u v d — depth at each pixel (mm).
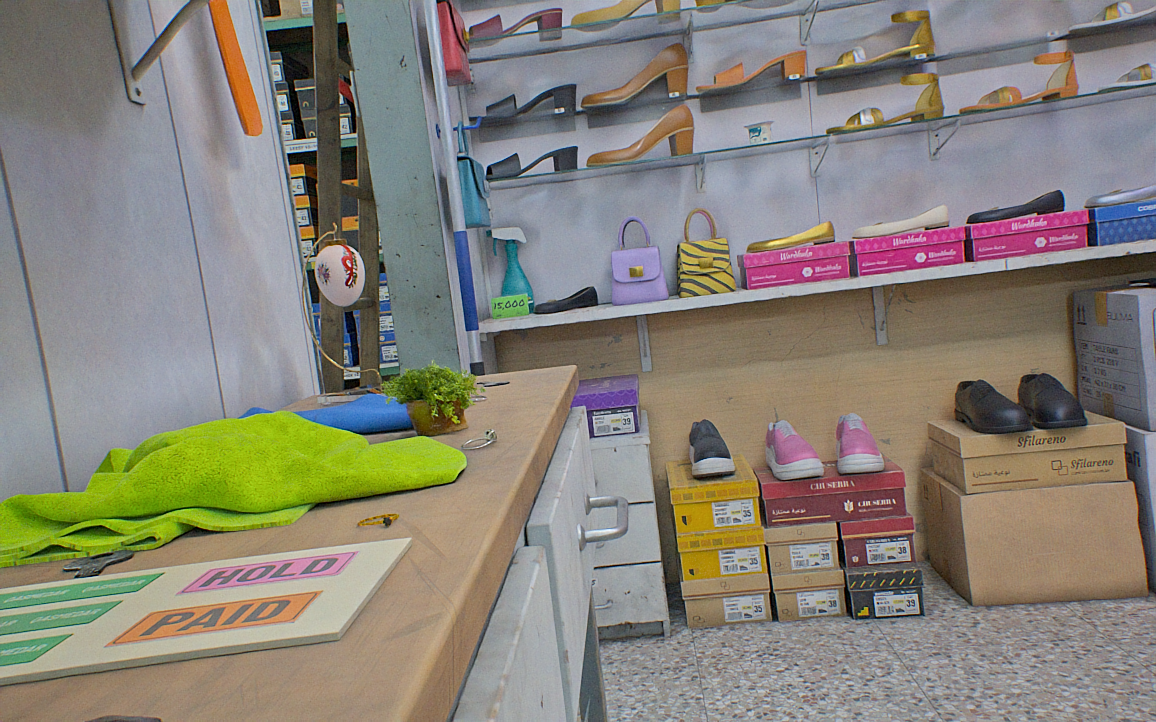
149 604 379
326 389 2379
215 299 935
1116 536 2296
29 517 524
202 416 880
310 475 517
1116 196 2367
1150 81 2305
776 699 1971
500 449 625
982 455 2295
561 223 2605
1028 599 2323
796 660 2137
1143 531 2333
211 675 306
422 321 2102
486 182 2195
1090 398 2501
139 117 840
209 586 390
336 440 629
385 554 402
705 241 2403
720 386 2651
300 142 3976
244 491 508
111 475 592
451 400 713
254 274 1036
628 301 2411
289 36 4181
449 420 717
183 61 939
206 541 480
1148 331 2245
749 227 2581
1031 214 2544
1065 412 2257
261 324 1038
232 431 589
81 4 780
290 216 1167
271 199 1113
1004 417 2272
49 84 721
